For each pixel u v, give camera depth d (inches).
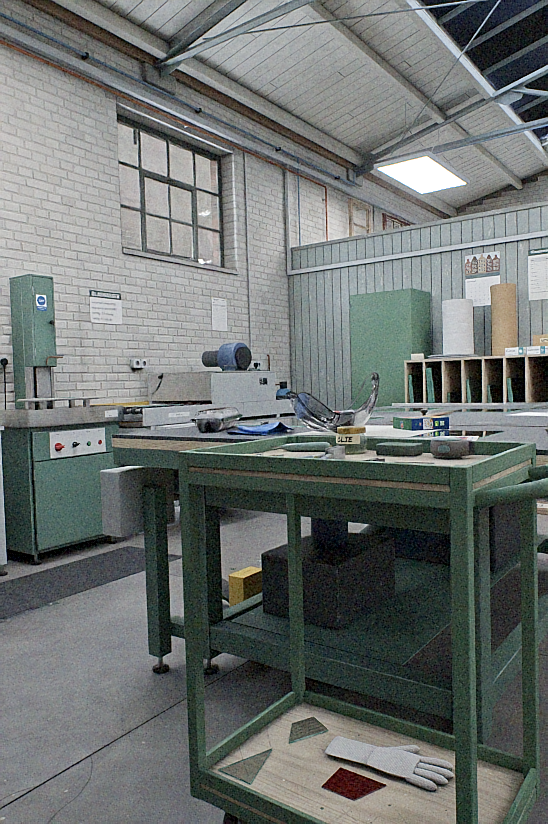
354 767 54.81
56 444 146.14
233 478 49.45
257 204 247.44
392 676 70.01
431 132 297.08
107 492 85.91
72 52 178.54
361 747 56.49
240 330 239.03
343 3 199.80
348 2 199.82
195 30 190.51
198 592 53.31
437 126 281.47
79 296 180.63
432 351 228.95
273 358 256.16
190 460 52.00
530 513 51.20
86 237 182.52
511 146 331.25
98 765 66.83
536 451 53.61
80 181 180.72
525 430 72.68
